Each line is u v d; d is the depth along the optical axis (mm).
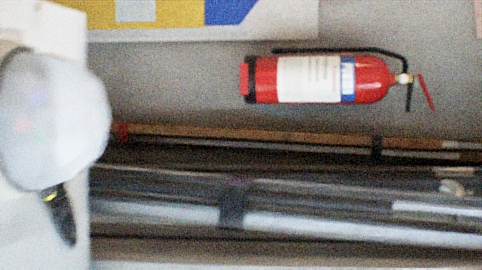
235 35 2106
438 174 1789
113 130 2088
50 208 710
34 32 670
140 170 906
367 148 2008
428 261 807
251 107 2145
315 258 833
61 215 711
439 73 2064
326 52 1998
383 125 2095
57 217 709
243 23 2103
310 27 2102
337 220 865
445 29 2055
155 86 2181
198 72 2161
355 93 1946
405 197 886
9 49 492
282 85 1960
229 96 2152
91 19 2119
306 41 2112
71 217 737
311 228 830
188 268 805
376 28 2082
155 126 2070
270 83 1963
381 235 819
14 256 629
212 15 2103
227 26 2106
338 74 1936
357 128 2106
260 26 2111
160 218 850
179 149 2182
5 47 492
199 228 1061
